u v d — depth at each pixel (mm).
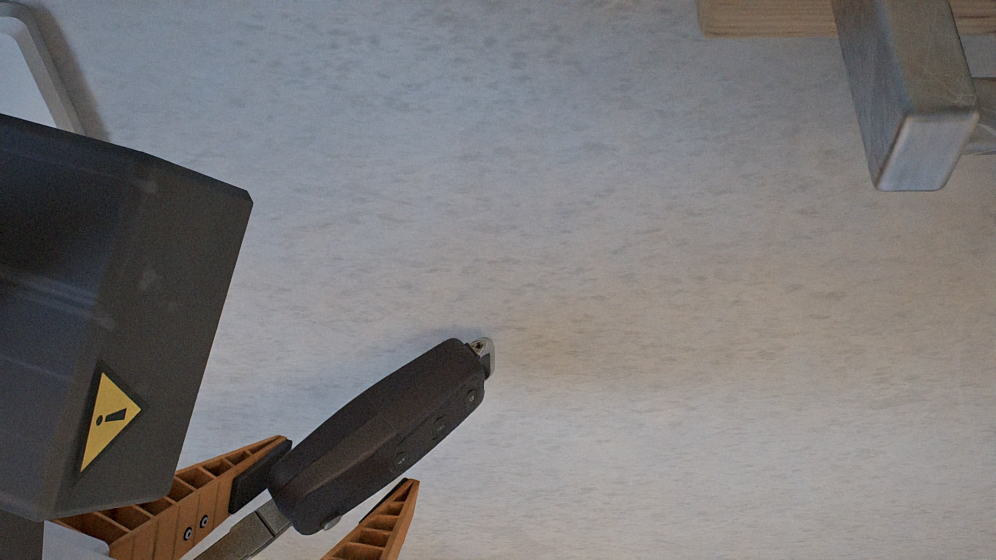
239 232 172
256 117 280
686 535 508
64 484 145
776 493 471
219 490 318
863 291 347
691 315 357
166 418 166
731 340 370
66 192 146
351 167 296
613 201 309
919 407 410
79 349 144
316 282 339
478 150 291
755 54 264
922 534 510
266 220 314
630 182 302
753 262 334
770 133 287
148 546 288
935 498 477
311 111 278
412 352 374
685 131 286
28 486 144
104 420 150
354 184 302
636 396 401
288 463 323
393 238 322
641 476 456
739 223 318
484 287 343
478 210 312
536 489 465
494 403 404
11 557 176
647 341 370
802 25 233
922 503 482
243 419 411
